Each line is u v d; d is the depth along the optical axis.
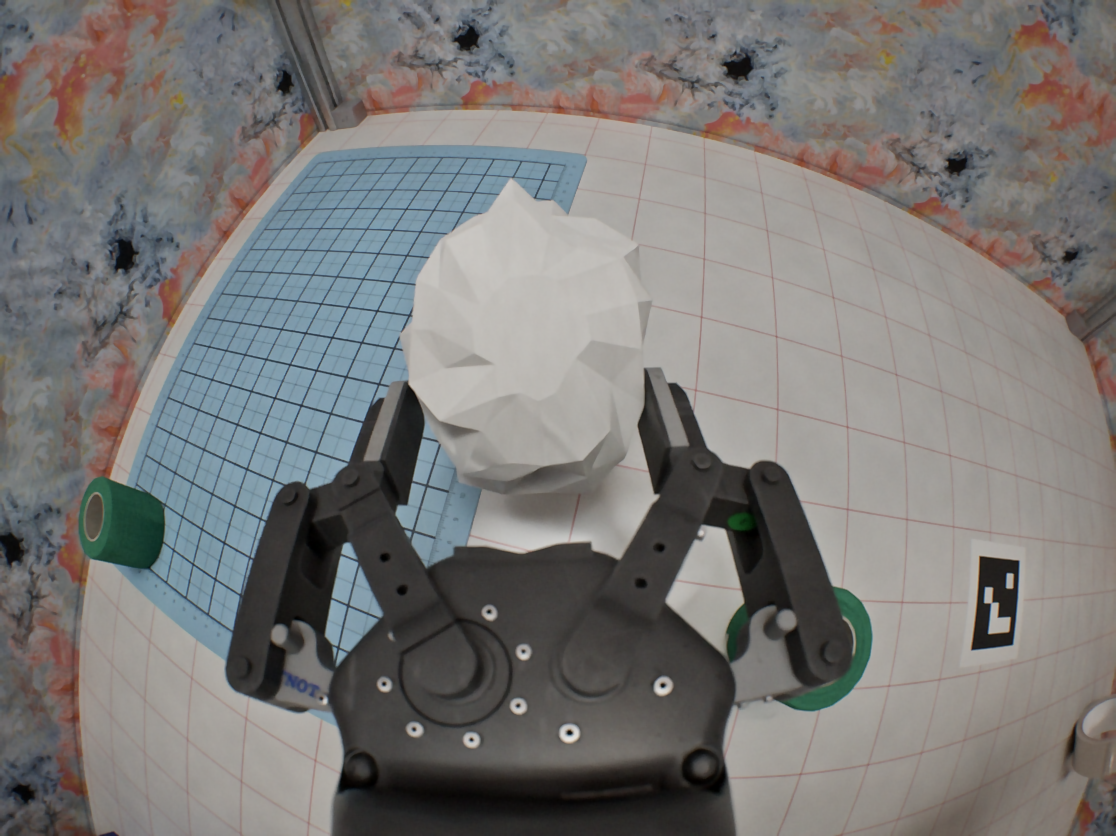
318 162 0.339
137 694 0.149
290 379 0.240
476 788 0.051
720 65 0.265
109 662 0.154
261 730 0.157
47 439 0.145
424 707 0.063
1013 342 0.260
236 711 0.160
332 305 0.262
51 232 0.114
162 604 0.178
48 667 0.108
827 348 0.249
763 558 0.089
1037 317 0.278
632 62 0.286
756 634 0.077
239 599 0.186
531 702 0.064
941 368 0.245
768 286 0.268
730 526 0.107
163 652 0.167
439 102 0.359
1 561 0.088
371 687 0.065
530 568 0.085
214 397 0.236
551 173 0.310
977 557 0.187
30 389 0.125
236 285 0.276
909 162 0.268
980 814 0.096
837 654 0.063
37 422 0.134
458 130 0.348
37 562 0.125
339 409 0.231
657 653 0.071
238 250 0.297
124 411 0.226
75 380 0.169
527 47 0.289
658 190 0.306
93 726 0.123
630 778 0.052
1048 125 0.126
